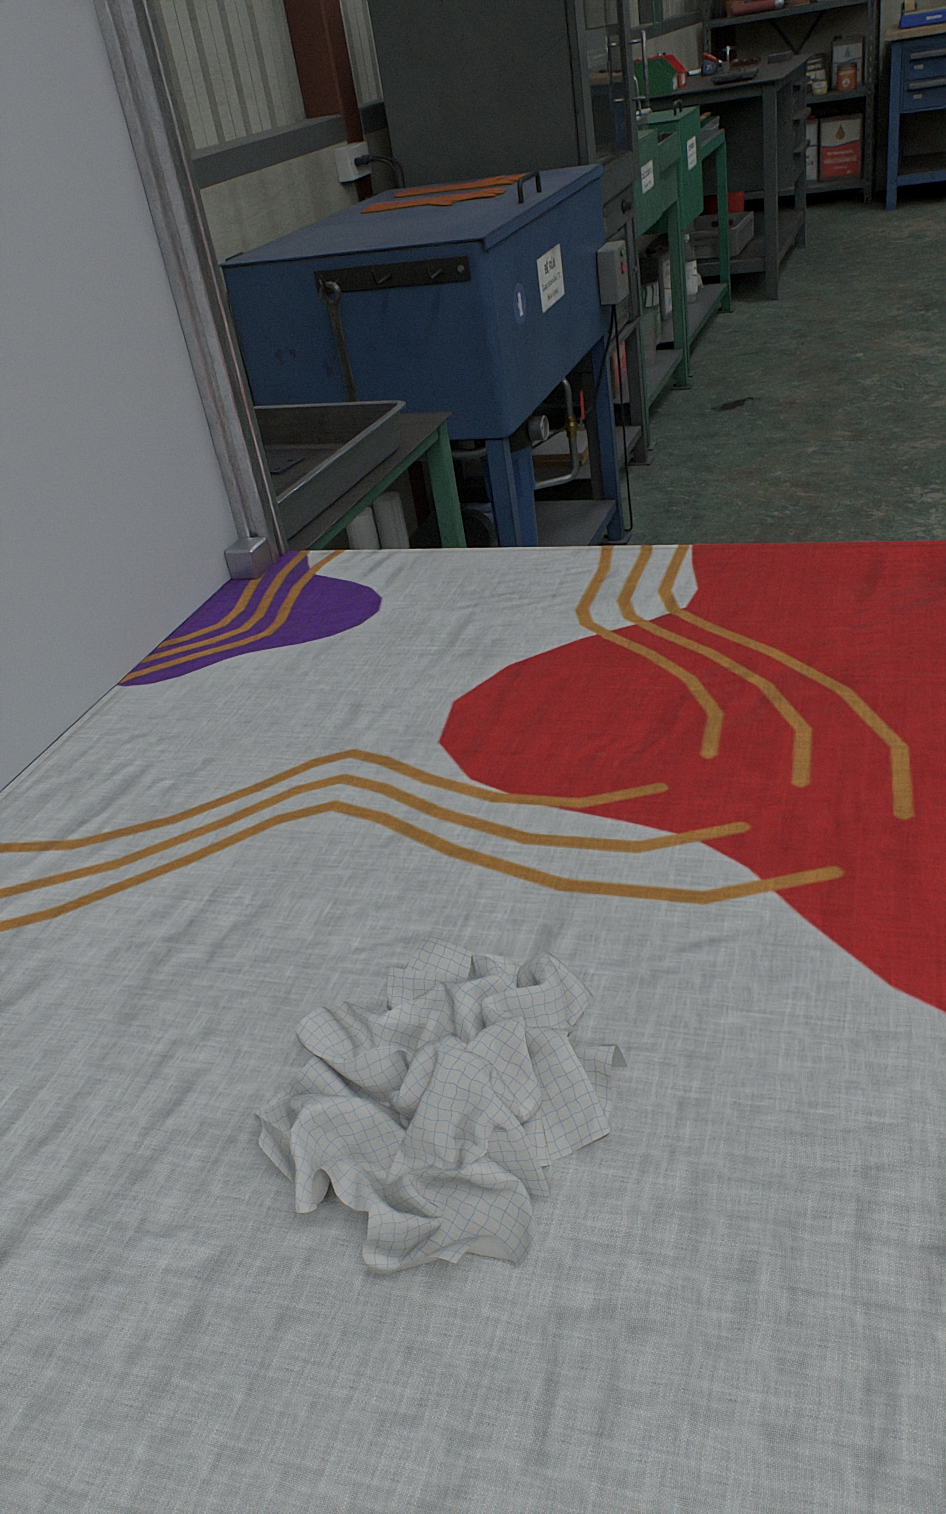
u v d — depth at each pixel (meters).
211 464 0.970
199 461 0.953
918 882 0.549
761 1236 0.407
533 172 2.312
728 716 0.697
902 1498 0.332
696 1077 0.471
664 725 0.700
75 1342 0.413
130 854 0.669
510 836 0.629
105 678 0.849
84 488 0.819
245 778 0.721
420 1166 0.431
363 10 3.117
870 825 0.590
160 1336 0.410
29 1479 0.374
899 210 6.306
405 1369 0.386
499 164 2.761
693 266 4.636
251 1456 0.370
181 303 0.909
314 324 2.176
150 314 0.883
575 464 2.903
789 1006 0.496
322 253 2.105
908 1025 0.477
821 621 0.780
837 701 0.693
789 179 5.286
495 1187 0.413
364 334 2.152
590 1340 0.385
